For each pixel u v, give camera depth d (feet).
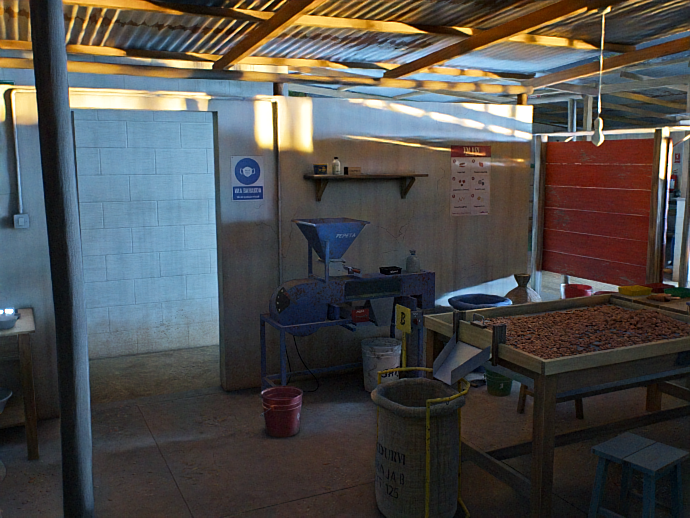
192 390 16.979
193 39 15.306
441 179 18.825
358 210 17.836
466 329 11.425
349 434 14.218
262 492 11.746
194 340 20.919
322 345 17.885
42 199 14.535
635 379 10.800
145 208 19.783
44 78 6.133
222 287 16.545
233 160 16.215
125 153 19.351
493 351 10.679
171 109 15.453
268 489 11.853
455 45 15.829
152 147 19.650
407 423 10.247
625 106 42.691
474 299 19.360
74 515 6.703
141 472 12.517
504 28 14.232
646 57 16.853
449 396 10.905
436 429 10.335
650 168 16.853
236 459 13.048
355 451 13.387
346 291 16.767
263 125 16.433
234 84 20.446
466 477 12.274
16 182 14.278
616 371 10.438
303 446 13.630
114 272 19.636
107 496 11.626
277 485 11.998
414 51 17.390
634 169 17.292
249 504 11.338
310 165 17.091
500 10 13.885
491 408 15.676
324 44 16.271
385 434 10.574
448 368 11.159
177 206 20.175
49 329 14.927
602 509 10.021
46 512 11.103
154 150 19.685
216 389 17.047
